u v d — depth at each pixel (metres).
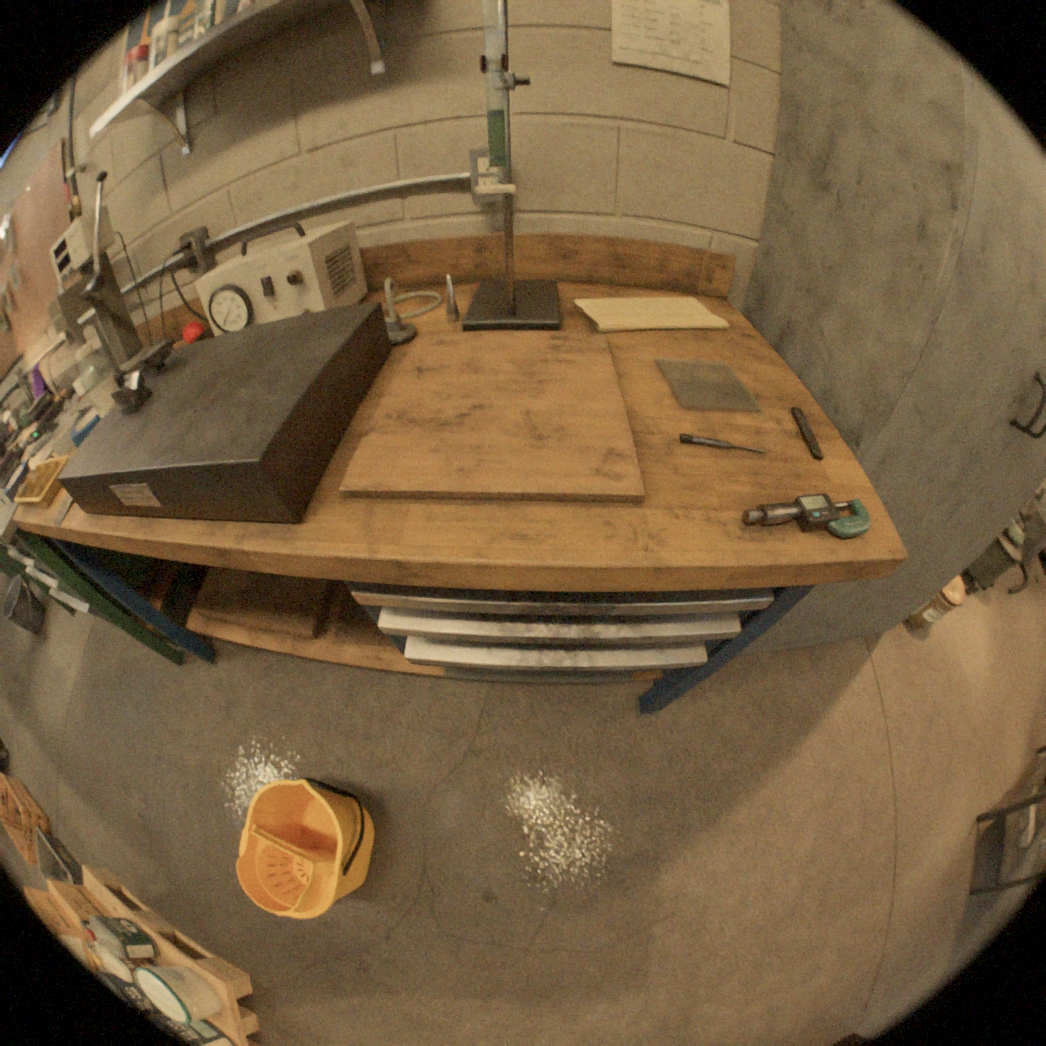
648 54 0.306
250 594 0.981
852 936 0.345
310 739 0.916
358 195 0.538
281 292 0.485
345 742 0.922
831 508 0.290
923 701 0.838
